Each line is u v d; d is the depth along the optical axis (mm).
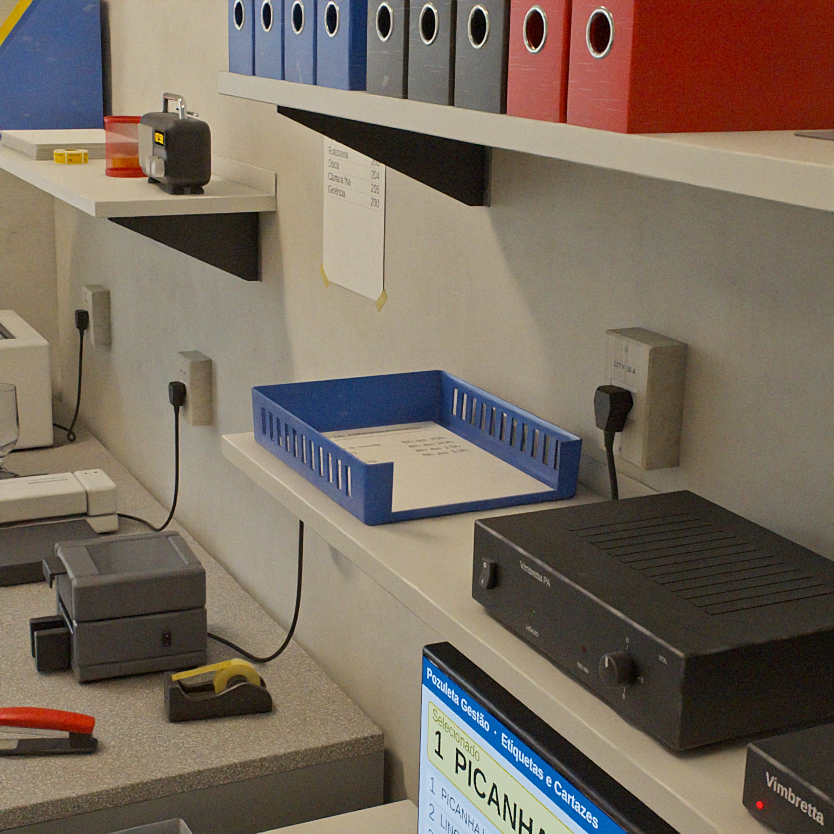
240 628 2481
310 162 2243
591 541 1225
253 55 1578
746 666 1042
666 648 1032
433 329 1926
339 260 2175
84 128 3178
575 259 1605
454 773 1537
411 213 1952
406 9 1247
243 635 2454
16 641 2410
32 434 3401
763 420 1348
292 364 2388
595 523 1268
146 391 3172
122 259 3245
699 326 1420
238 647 2376
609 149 993
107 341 3396
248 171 2475
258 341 2521
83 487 2861
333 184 2169
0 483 2870
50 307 3838
